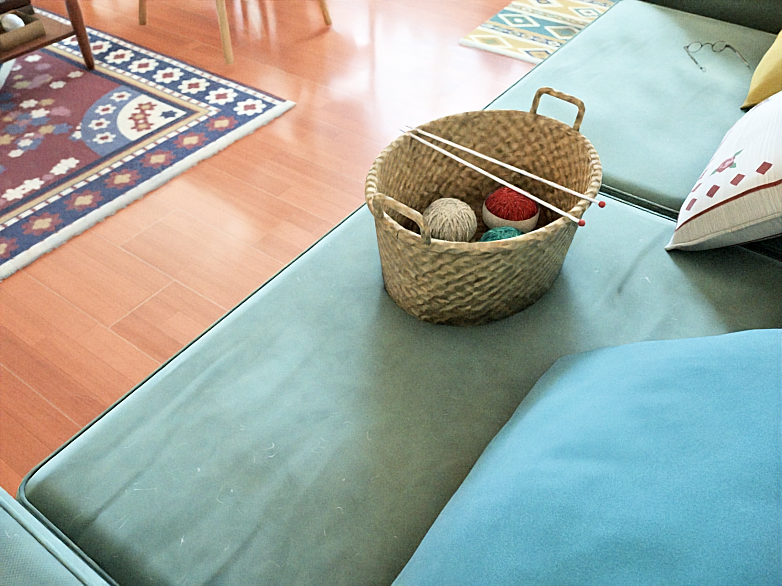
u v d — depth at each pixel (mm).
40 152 1921
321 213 1741
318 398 772
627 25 1581
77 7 2168
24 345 1390
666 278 923
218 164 1901
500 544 485
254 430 731
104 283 1533
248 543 639
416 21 2687
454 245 730
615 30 1564
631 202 1095
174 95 2183
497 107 1287
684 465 454
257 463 699
